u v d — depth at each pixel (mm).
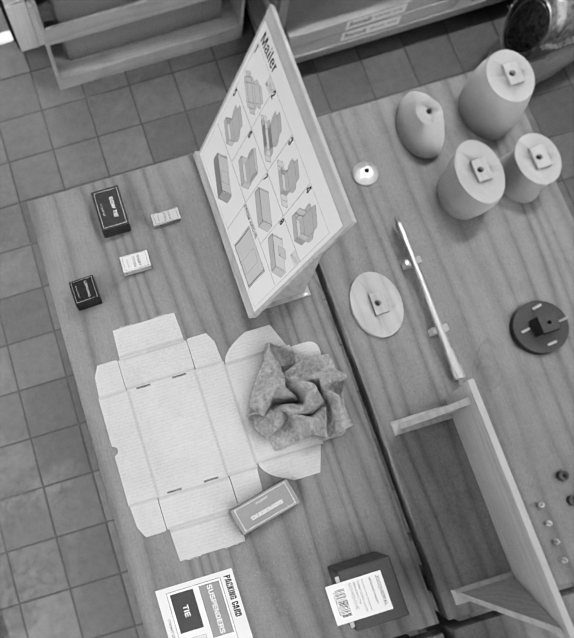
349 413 1017
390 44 2092
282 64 807
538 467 993
